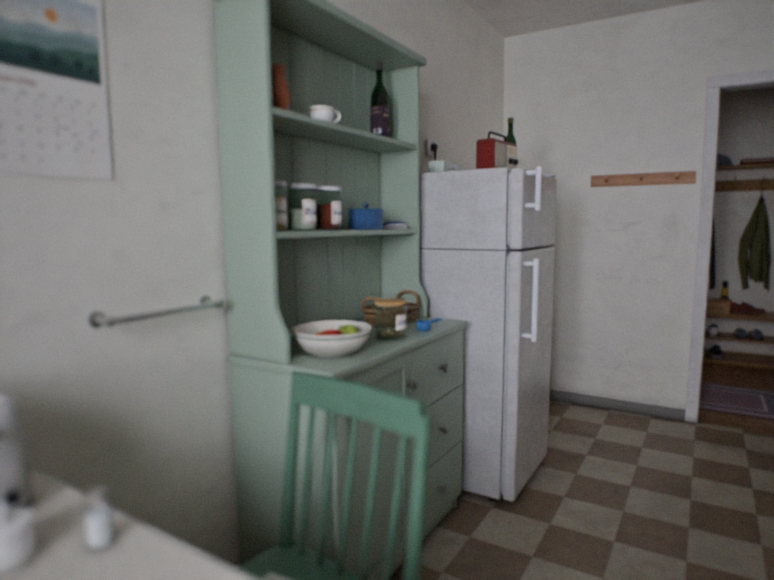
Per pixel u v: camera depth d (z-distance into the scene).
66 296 1.197
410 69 2.116
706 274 3.059
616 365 3.401
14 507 0.754
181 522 1.511
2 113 1.056
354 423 1.139
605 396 3.460
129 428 1.354
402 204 2.209
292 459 1.239
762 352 4.552
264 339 1.521
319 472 1.467
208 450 1.582
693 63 2.981
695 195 3.056
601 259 3.375
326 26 1.678
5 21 1.047
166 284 1.423
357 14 2.089
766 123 4.347
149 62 1.336
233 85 1.470
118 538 0.784
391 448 1.710
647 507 2.231
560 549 1.950
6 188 1.077
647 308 3.264
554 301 3.566
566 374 3.580
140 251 1.351
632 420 3.235
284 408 1.510
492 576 1.803
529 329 2.243
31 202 1.120
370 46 1.872
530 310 2.238
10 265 1.093
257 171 1.459
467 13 2.991
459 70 2.945
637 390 3.350
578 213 3.417
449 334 2.028
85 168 1.210
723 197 4.574
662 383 3.268
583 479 2.490
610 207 3.310
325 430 1.437
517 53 3.500
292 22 1.641
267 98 1.410
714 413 3.332
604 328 3.414
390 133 2.199
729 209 4.561
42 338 1.157
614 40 3.182
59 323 1.187
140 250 1.350
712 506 2.228
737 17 2.844
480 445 2.263
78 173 1.197
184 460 1.509
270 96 1.419
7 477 0.823
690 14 2.958
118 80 1.269
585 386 3.521
